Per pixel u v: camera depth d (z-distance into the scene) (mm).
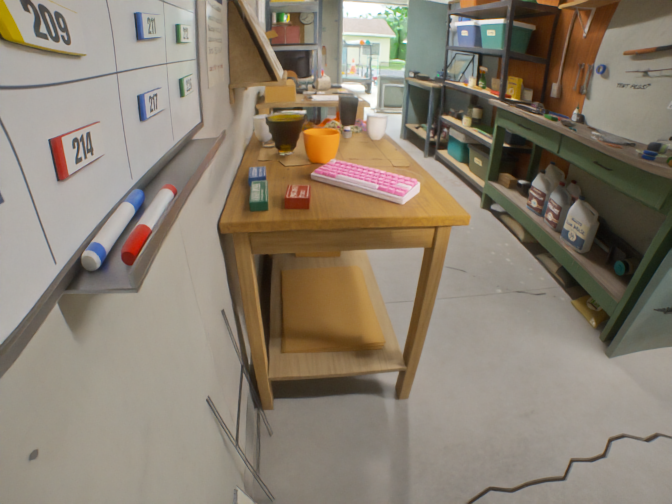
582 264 1640
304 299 1465
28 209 166
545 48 2265
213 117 771
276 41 2518
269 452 1089
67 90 197
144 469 306
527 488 919
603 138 1514
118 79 273
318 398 1293
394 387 1337
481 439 1108
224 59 862
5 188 148
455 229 2462
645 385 1224
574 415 1137
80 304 242
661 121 1490
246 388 1112
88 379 239
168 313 461
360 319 1366
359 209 869
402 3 4941
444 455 1068
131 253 223
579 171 2155
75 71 203
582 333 1533
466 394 1290
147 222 255
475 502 903
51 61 178
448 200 933
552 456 1004
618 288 1447
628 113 1657
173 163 430
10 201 151
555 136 1748
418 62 4129
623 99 1676
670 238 1133
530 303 1758
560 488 906
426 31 3898
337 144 1140
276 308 1432
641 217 1643
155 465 336
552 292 1836
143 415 335
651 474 935
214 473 578
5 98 147
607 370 1311
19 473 157
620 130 1725
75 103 209
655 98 1510
